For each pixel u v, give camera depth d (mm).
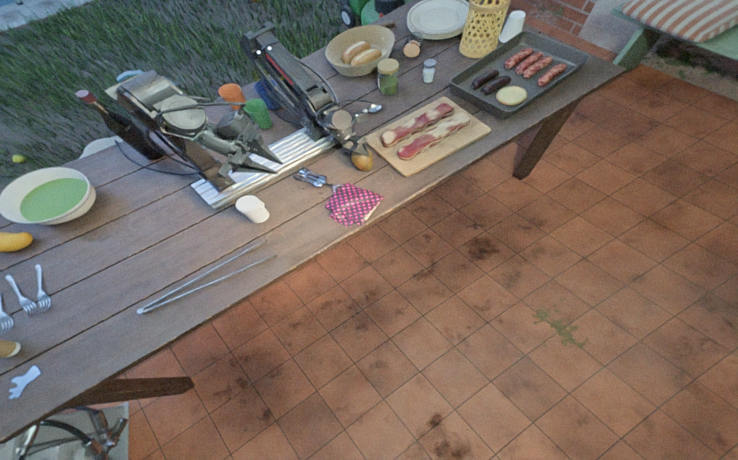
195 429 1634
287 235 1196
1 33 3047
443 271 1865
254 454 1571
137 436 1647
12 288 1188
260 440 1591
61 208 1257
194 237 1222
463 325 1730
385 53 1465
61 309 1141
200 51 2781
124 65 2834
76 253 1230
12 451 1223
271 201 1267
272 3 2994
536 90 1391
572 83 1393
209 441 1609
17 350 1087
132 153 1420
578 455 1483
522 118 1341
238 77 2699
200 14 3054
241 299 1107
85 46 2918
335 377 1672
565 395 1573
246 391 1682
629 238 1871
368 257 1939
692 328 1661
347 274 1902
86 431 1489
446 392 1608
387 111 1421
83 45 2929
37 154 2475
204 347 1792
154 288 1146
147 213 1284
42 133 2561
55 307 1146
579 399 1564
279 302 1863
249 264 1157
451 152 1287
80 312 1131
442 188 2109
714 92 2242
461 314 1755
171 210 1282
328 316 1805
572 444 1499
